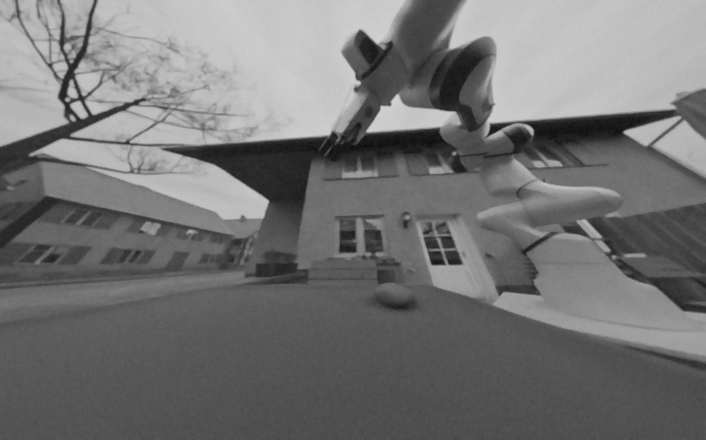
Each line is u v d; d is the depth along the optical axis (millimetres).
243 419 78
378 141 3705
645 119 3121
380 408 83
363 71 240
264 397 91
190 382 104
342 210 3034
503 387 96
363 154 3915
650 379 97
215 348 145
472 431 72
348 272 816
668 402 84
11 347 152
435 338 158
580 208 316
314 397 91
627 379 99
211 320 217
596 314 266
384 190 3213
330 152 321
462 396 90
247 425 76
